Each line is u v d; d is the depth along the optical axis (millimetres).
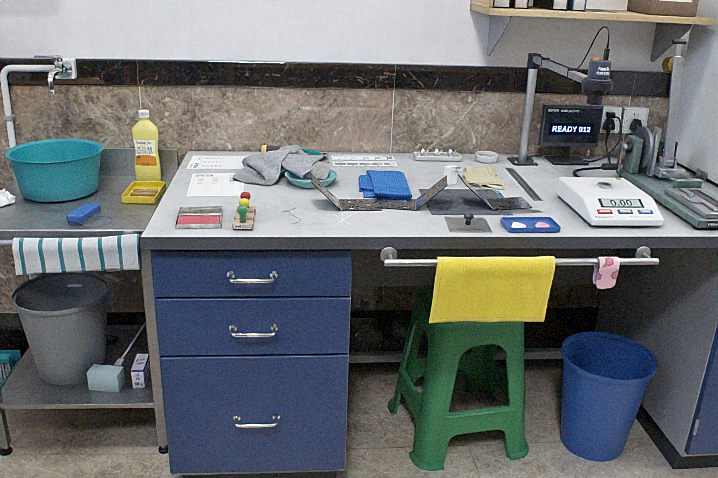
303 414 1786
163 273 1608
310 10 2130
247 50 2158
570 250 2397
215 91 2176
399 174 1981
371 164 2144
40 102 2140
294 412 1781
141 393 2047
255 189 1882
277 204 1773
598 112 2212
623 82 2269
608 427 2029
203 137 2227
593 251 2406
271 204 1772
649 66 2288
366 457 2082
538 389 2449
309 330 1697
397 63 2204
